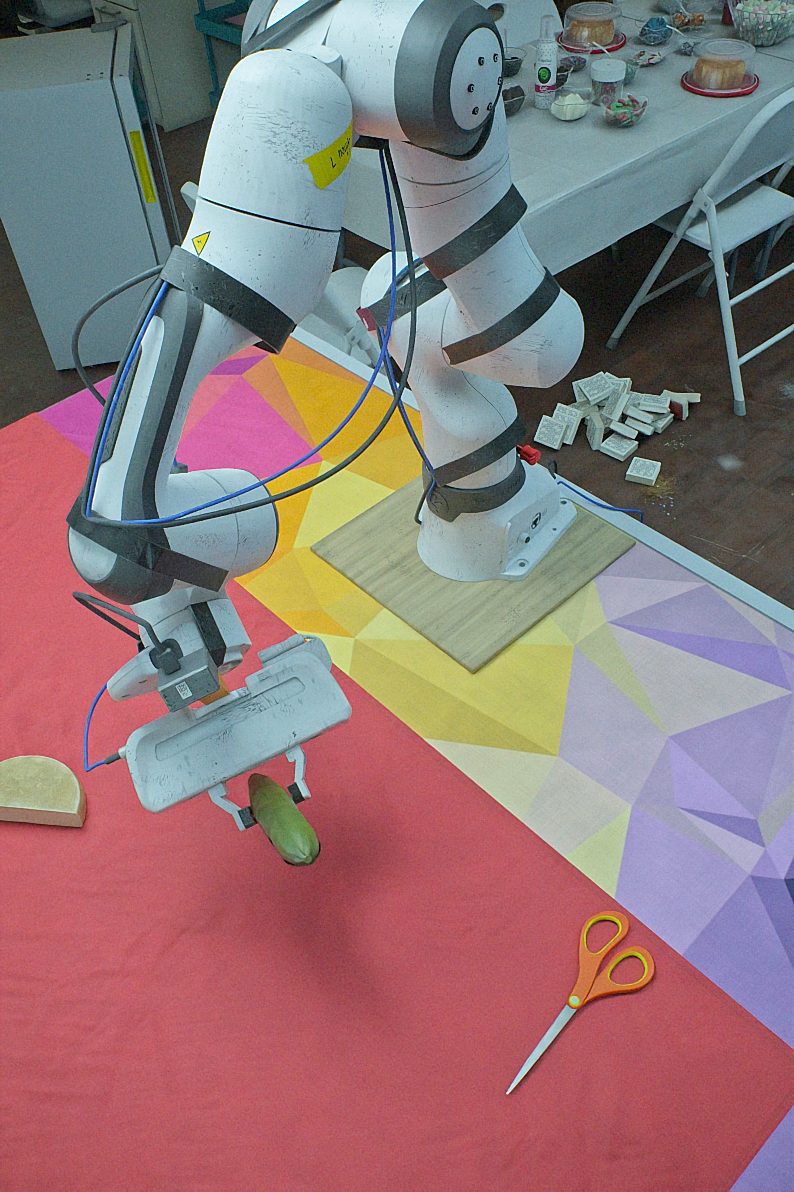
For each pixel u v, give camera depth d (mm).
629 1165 788
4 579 1306
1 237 3869
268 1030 880
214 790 855
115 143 2683
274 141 672
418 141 731
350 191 2459
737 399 2776
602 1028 864
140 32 4192
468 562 1223
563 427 2706
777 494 2558
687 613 1193
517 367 984
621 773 1043
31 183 2719
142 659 805
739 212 2748
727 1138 797
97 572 745
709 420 2790
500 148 856
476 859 984
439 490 1162
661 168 2386
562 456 2718
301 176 684
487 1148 803
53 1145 824
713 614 1189
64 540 1352
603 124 2442
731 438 2728
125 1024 891
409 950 923
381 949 926
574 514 1301
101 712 1141
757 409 2812
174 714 848
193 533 767
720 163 2557
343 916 951
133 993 910
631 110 2384
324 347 1654
